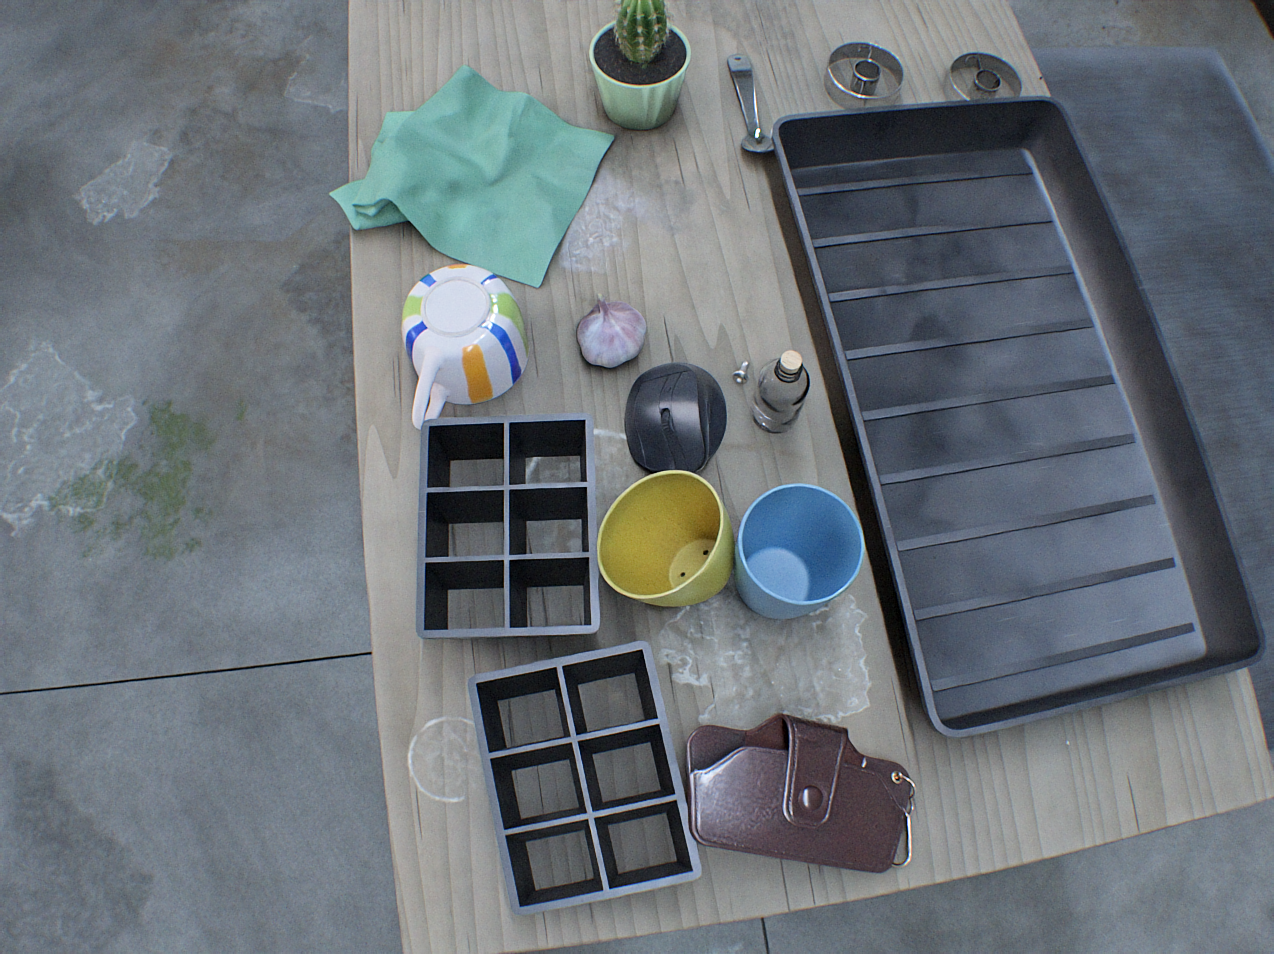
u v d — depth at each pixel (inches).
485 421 29.85
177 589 62.55
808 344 33.27
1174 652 29.72
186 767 58.80
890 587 30.56
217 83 76.49
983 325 33.46
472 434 30.41
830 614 30.28
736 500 31.47
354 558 63.32
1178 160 74.18
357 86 37.01
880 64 37.33
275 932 55.62
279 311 69.23
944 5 38.65
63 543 63.51
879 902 56.44
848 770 27.15
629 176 35.48
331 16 78.76
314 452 65.70
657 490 29.62
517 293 33.87
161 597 62.36
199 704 60.12
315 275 70.18
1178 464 30.51
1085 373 32.90
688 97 36.73
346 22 78.48
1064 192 34.47
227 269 70.44
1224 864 56.65
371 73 37.22
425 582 28.32
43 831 57.17
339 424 66.36
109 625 61.70
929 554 30.80
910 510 31.27
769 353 33.15
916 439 32.06
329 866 57.01
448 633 27.76
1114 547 30.87
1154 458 31.62
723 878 27.73
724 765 26.42
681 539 30.65
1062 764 28.72
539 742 27.70
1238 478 65.08
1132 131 75.02
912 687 29.54
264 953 55.18
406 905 27.42
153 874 56.55
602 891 25.50
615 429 32.24
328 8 79.10
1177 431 30.40
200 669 60.85
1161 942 55.17
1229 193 73.24
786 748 27.73
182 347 68.34
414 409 30.43
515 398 32.59
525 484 29.21
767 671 29.72
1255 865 56.55
